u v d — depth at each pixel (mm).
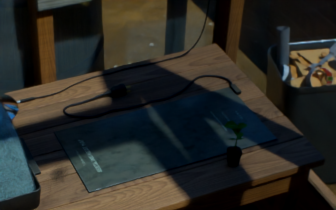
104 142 1965
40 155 1940
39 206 1801
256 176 1876
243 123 1837
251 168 1897
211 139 1973
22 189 1756
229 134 1987
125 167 1894
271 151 1945
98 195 1833
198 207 1871
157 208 1796
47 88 2144
